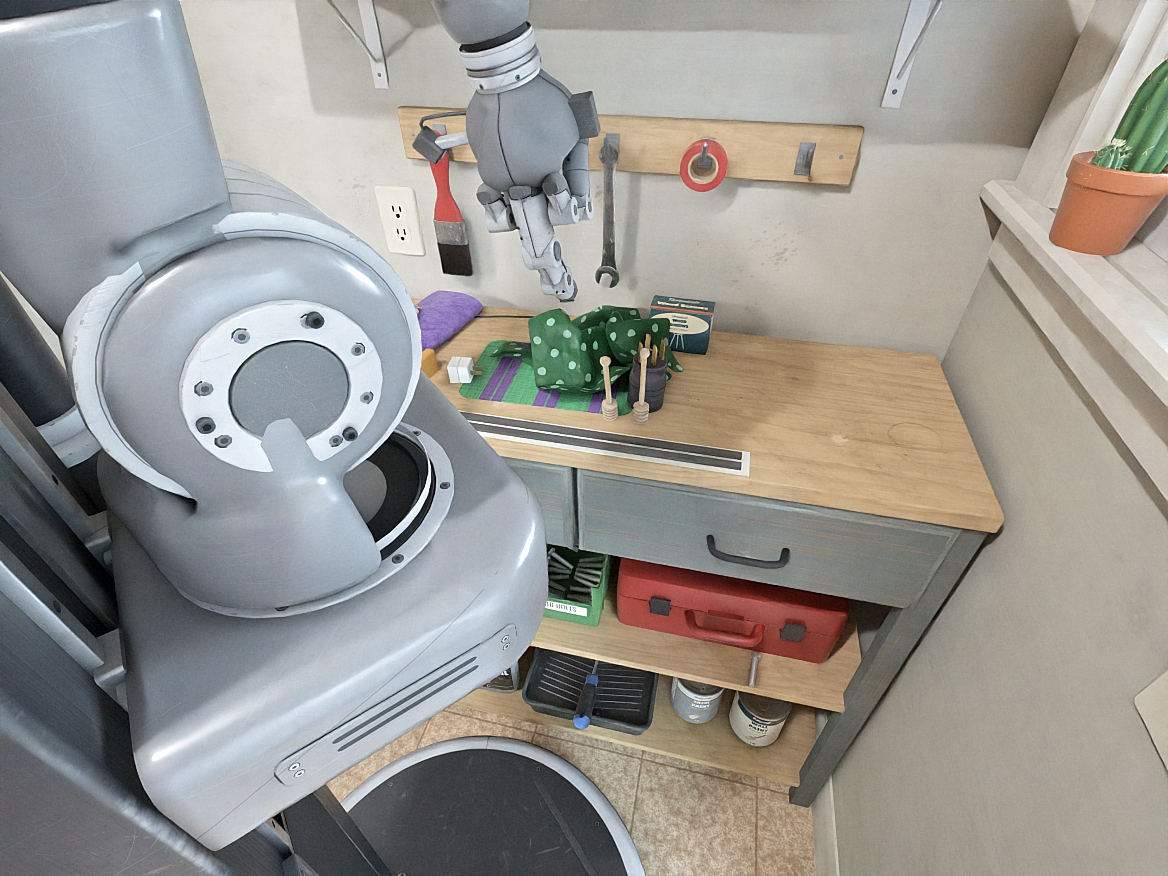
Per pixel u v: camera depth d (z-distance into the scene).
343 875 0.517
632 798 1.239
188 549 0.231
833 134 0.752
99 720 0.232
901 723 0.878
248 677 0.241
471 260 1.005
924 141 0.749
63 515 0.284
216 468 0.214
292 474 0.229
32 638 0.211
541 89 0.459
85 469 0.350
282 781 0.249
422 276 1.048
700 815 1.214
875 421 0.772
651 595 1.003
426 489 0.310
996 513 0.644
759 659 1.020
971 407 0.803
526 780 1.025
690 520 0.754
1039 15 0.651
